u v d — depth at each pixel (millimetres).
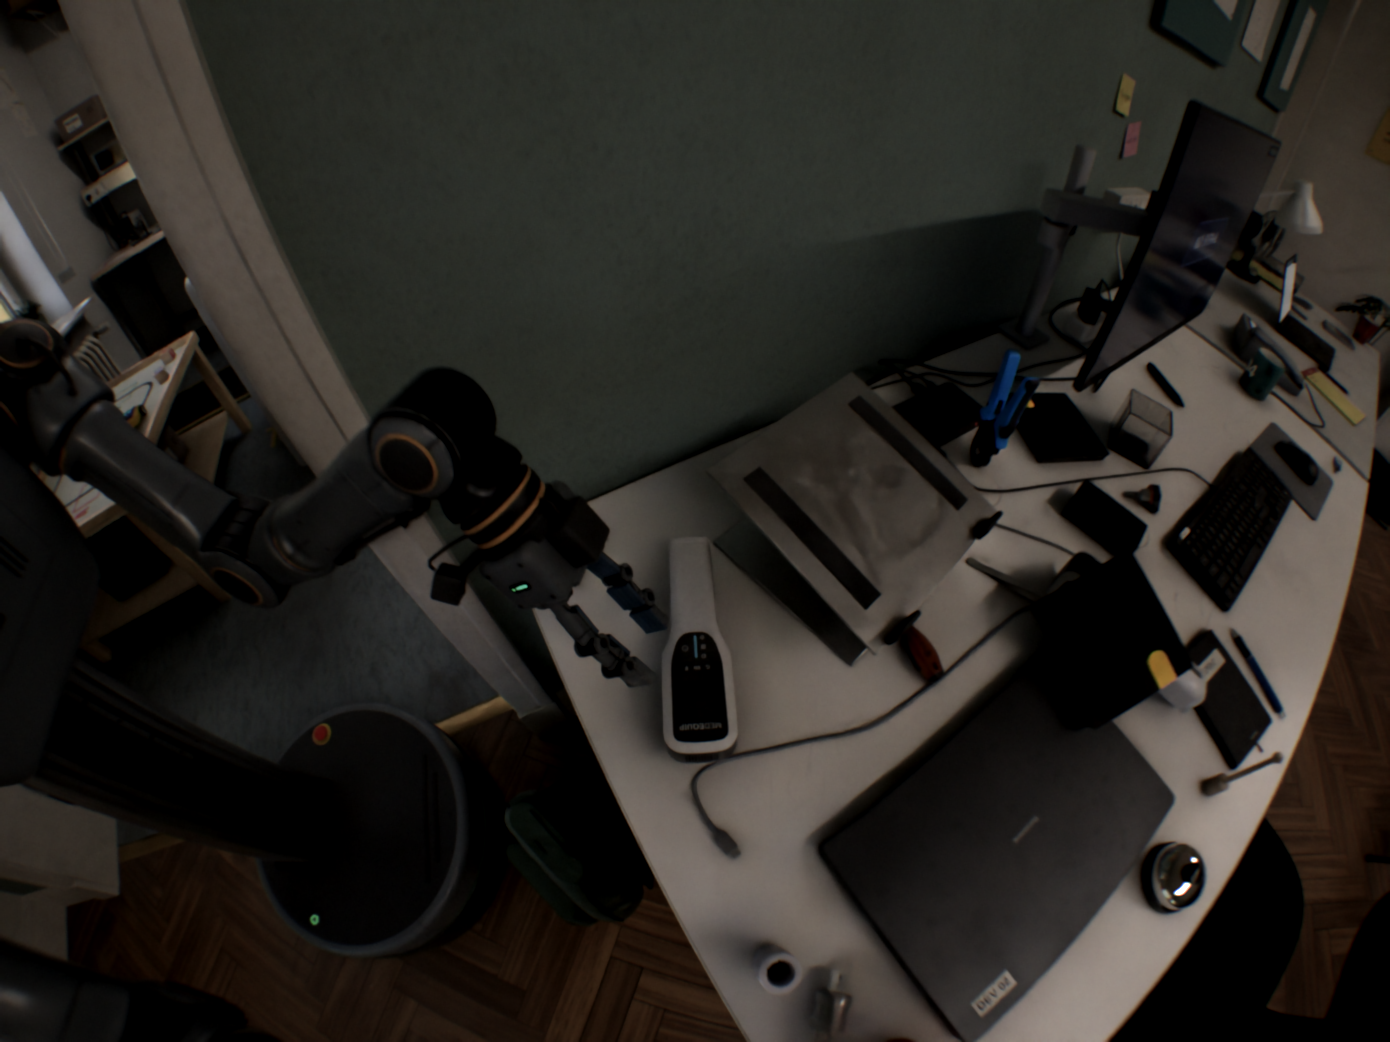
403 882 755
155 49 177
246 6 202
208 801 557
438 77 311
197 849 953
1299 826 703
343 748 916
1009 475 644
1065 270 924
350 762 898
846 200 570
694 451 768
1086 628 433
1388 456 1249
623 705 497
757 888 381
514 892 952
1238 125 304
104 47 156
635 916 915
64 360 313
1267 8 535
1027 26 457
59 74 1284
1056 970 289
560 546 338
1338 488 561
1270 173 1428
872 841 380
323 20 239
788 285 628
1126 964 272
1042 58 504
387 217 370
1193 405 722
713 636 474
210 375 1801
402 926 704
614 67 363
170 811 483
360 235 368
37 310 1425
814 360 752
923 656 476
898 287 723
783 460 522
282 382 398
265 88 251
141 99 195
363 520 344
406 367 473
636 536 626
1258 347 698
